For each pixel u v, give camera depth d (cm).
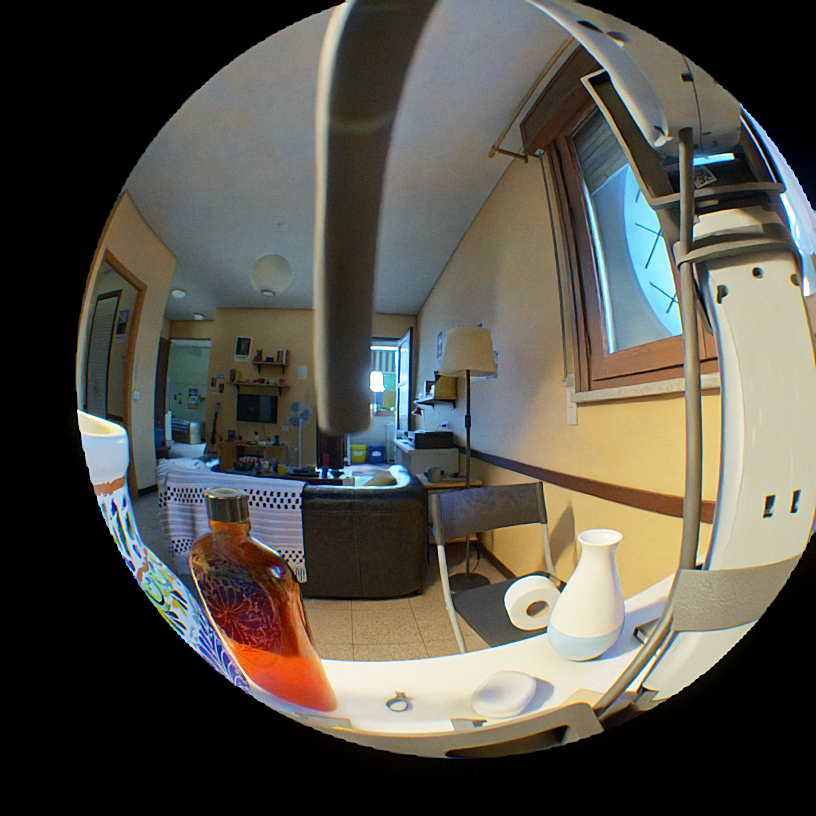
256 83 86.3
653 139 9.4
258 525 120.2
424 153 181.3
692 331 9.2
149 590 5.0
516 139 166.6
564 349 130.4
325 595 125.9
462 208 248.3
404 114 144.2
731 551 5.5
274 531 121.7
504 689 16.7
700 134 6.9
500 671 19.7
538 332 157.6
